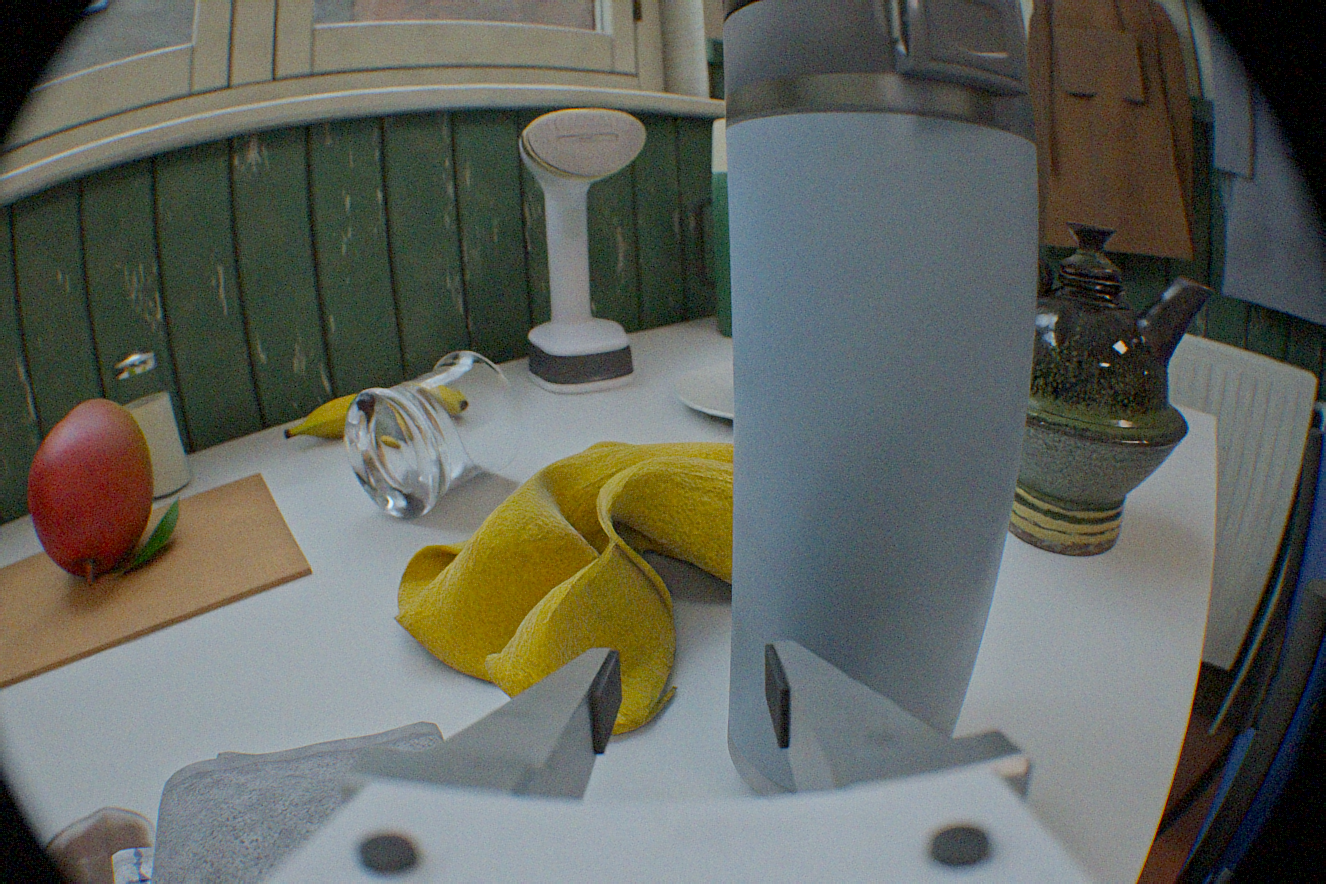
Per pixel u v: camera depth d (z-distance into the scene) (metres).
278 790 0.145
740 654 0.184
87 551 0.293
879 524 0.137
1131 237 0.811
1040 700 0.218
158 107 0.514
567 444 0.526
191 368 0.576
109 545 0.308
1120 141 0.757
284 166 0.585
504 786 0.070
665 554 0.335
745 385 0.155
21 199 0.367
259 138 0.553
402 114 0.658
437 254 0.747
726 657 0.272
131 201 0.472
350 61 0.668
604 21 0.914
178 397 0.575
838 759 0.073
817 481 0.141
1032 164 0.115
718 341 0.862
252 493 0.453
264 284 0.612
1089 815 0.158
